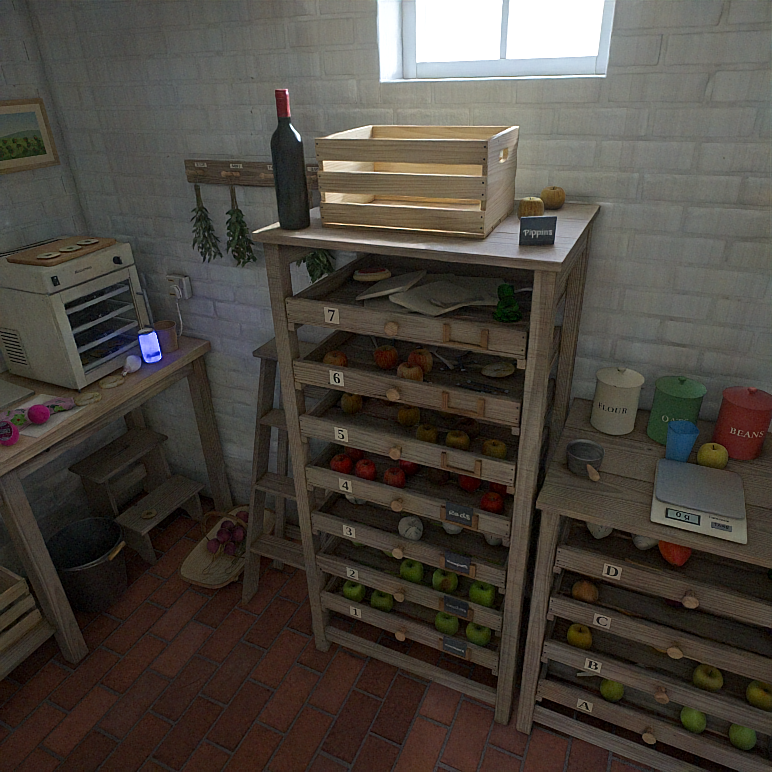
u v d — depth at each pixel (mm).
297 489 1777
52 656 2134
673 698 1514
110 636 2202
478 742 1816
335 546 1977
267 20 1718
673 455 1493
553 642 1616
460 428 1588
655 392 1576
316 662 2079
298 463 1724
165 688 2012
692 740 1550
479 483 1666
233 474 2727
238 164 1946
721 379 1625
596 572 1440
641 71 1393
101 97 2091
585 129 1494
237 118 1899
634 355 1695
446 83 1585
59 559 2319
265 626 2219
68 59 2083
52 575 1939
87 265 1966
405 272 1801
